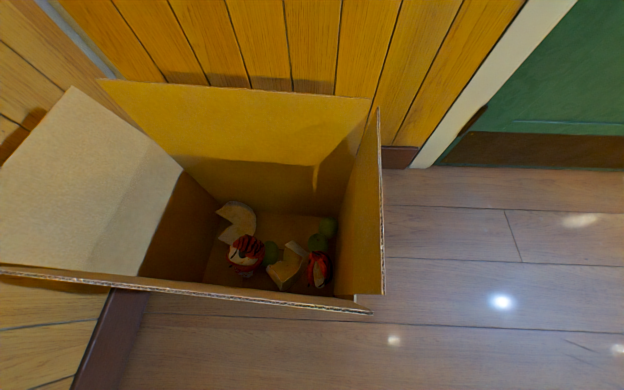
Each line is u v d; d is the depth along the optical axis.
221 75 0.472
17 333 0.339
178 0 0.352
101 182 0.319
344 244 0.433
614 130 0.587
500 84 0.471
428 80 0.463
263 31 0.389
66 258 0.281
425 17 0.360
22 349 0.345
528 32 0.374
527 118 0.569
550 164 0.738
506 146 0.662
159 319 0.571
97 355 0.457
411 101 0.514
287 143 0.364
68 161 0.287
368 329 0.564
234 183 0.526
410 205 0.716
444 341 0.553
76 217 0.292
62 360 0.401
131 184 0.358
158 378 0.518
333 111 0.296
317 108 0.294
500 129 0.599
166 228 0.448
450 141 0.647
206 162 0.447
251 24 0.379
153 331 0.560
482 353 0.543
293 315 0.577
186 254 0.523
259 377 0.520
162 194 0.428
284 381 0.517
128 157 0.354
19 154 0.249
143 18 0.377
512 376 0.523
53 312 0.385
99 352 0.461
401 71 0.447
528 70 0.445
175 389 0.510
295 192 0.538
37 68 0.352
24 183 0.251
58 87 0.383
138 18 0.378
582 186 0.749
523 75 0.455
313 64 0.441
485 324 0.570
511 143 0.648
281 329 0.563
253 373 0.523
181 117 0.335
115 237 0.339
